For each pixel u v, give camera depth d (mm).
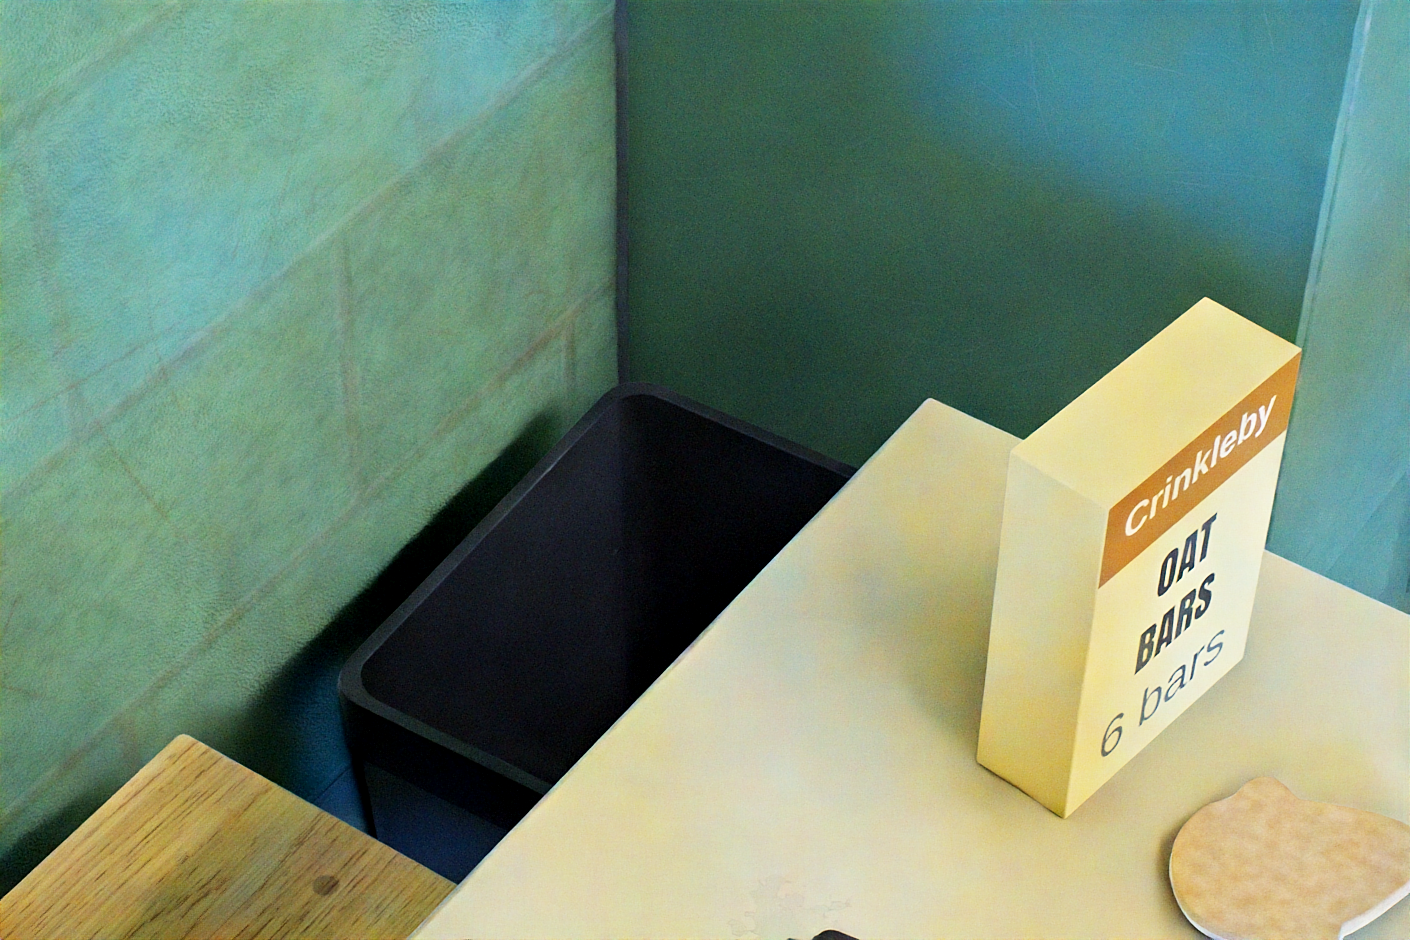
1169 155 1667
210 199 1587
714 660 1294
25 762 1654
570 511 1886
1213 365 1174
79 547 1615
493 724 1894
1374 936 1194
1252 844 1211
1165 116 1653
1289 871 1201
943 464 1382
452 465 1913
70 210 1494
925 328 1853
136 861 1592
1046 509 1141
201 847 1599
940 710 1276
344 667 1724
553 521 1871
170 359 1615
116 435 1602
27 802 1671
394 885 1583
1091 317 1769
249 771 1637
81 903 1572
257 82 1580
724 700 1278
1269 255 1667
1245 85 1610
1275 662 1297
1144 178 1687
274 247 1653
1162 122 1657
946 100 1738
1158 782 1249
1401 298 1834
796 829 1229
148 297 1576
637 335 2013
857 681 1287
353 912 1570
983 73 1710
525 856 1217
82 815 1722
